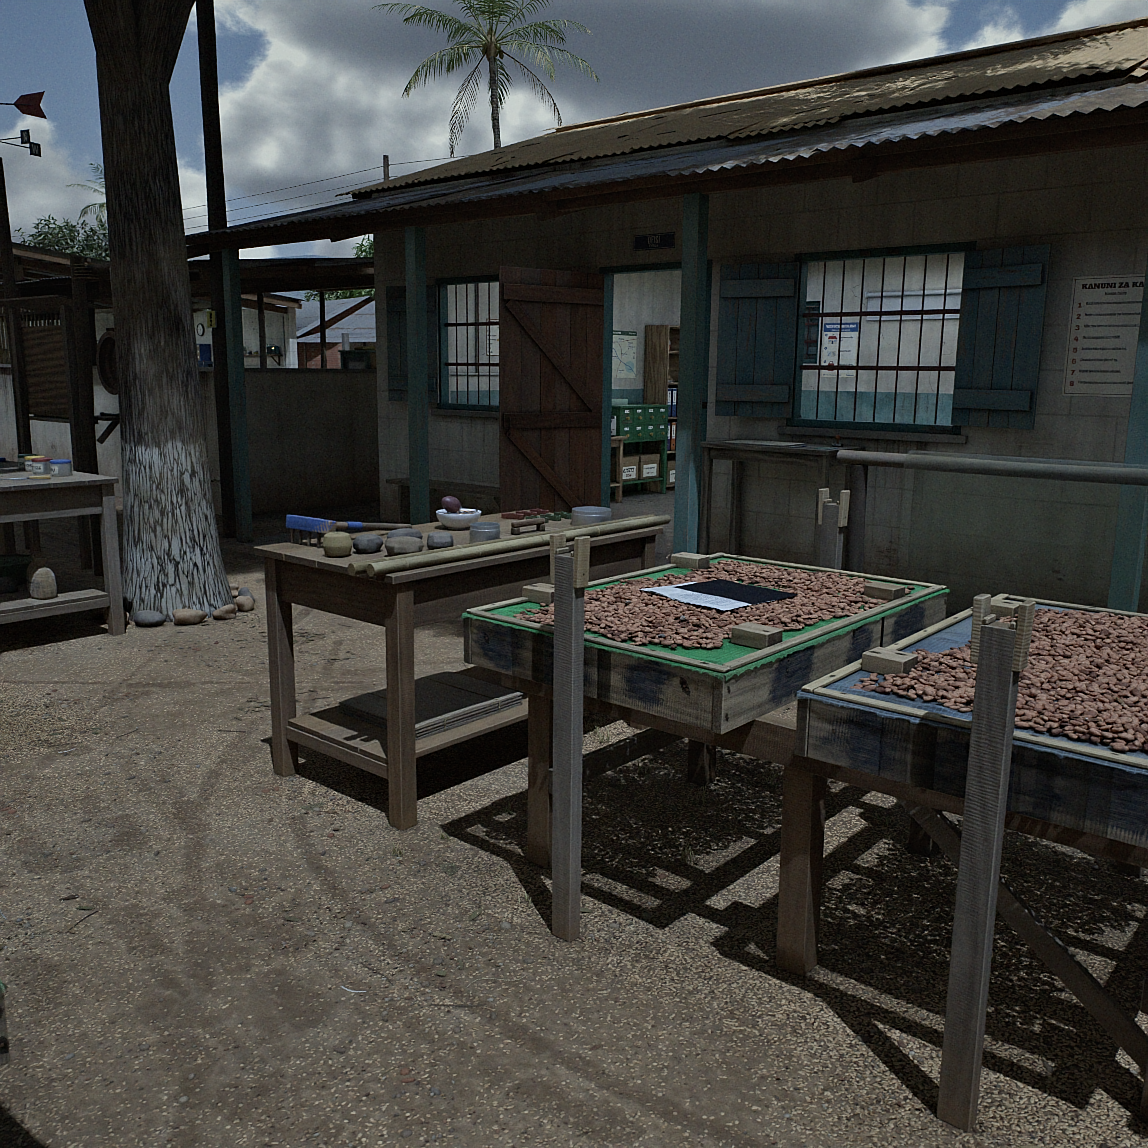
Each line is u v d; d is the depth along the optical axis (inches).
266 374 372.18
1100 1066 81.52
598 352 286.88
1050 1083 79.50
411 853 115.86
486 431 323.03
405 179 346.33
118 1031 84.37
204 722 157.48
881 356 446.44
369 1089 77.95
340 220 260.71
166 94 211.26
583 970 93.71
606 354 290.23
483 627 103.92
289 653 134.81
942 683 81.45
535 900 105.94
